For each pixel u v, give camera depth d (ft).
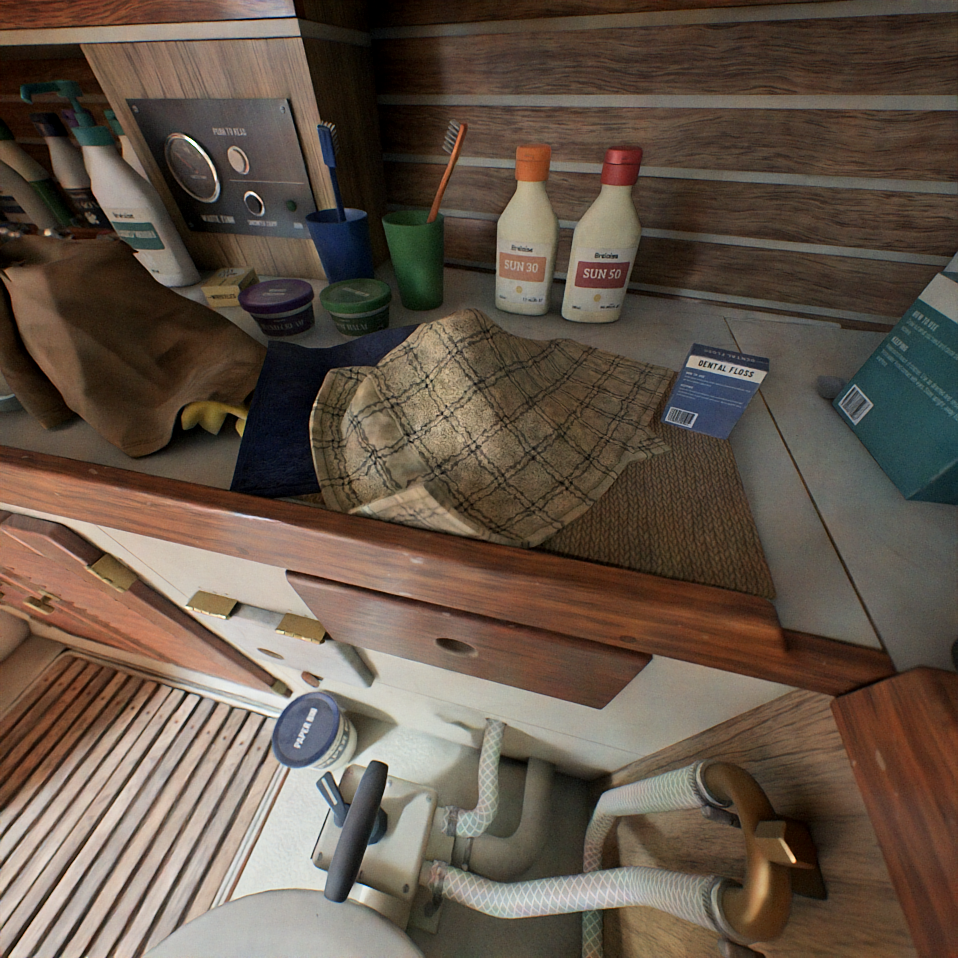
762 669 0.642
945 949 0.432
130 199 1.509
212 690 3.035
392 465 0.795
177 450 0.972
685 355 1.294
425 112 1.652
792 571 0.723
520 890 1.291
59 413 1.016
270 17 1.207
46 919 2.207
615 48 1.330
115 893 2.277
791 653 0.603
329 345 1.358
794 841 0.608
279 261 1.787
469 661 1.003
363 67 1.550
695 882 0.817
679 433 0.987
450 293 1.688
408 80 1.613
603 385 1.098
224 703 2.978
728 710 0.966
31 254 0.898
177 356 1.051
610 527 0.780
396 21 1.521
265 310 1.259
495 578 0.634
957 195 1.221
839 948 0.614
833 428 1.019
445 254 1.936
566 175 1.583
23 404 0.970
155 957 1.159
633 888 1.110
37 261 0.907
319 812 2.228
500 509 0.796
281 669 2.069
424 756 2.411
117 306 0.955
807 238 1.409
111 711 2.940
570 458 0.858
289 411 0.959
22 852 2.401
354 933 1.184
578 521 0.791
